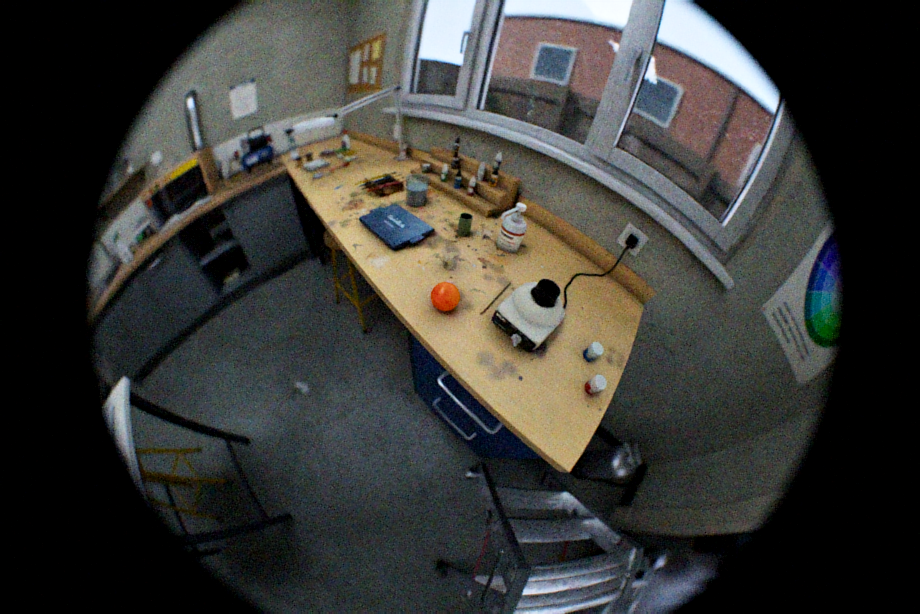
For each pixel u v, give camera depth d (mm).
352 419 1030
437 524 744
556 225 757
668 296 562
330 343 1282
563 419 373
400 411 1119
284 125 1051
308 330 1300
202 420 652
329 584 329
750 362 329
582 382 428
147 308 466
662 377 681
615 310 589
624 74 289
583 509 540
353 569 455
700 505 313
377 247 588
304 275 1577
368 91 998
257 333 1179
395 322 1470
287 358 1143
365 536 621
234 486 511
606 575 185
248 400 890
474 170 813
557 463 317
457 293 461
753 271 276
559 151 583
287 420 913
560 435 351
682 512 369
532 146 626
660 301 593
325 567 409
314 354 1210
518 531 441
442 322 473
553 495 692
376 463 908
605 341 509
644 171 463
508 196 771
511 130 709
